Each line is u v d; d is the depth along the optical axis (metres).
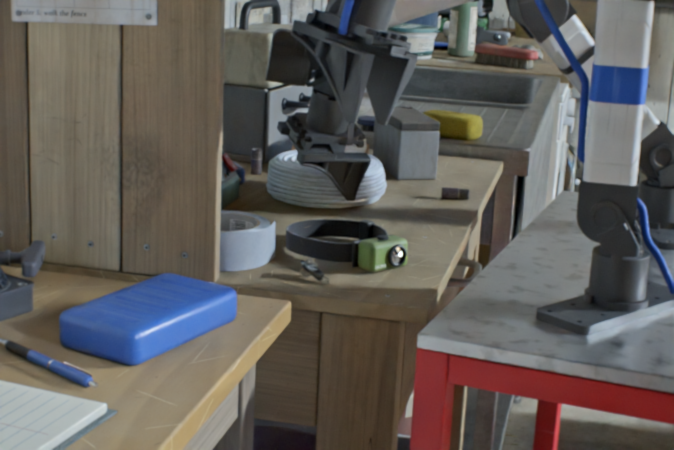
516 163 2.083
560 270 1.457
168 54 1.274
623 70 1.231
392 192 1.797
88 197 1.336
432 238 1.553
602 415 3.198
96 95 1.305
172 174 1.305
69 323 1.047
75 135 1.322
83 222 1.345
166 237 1.325
